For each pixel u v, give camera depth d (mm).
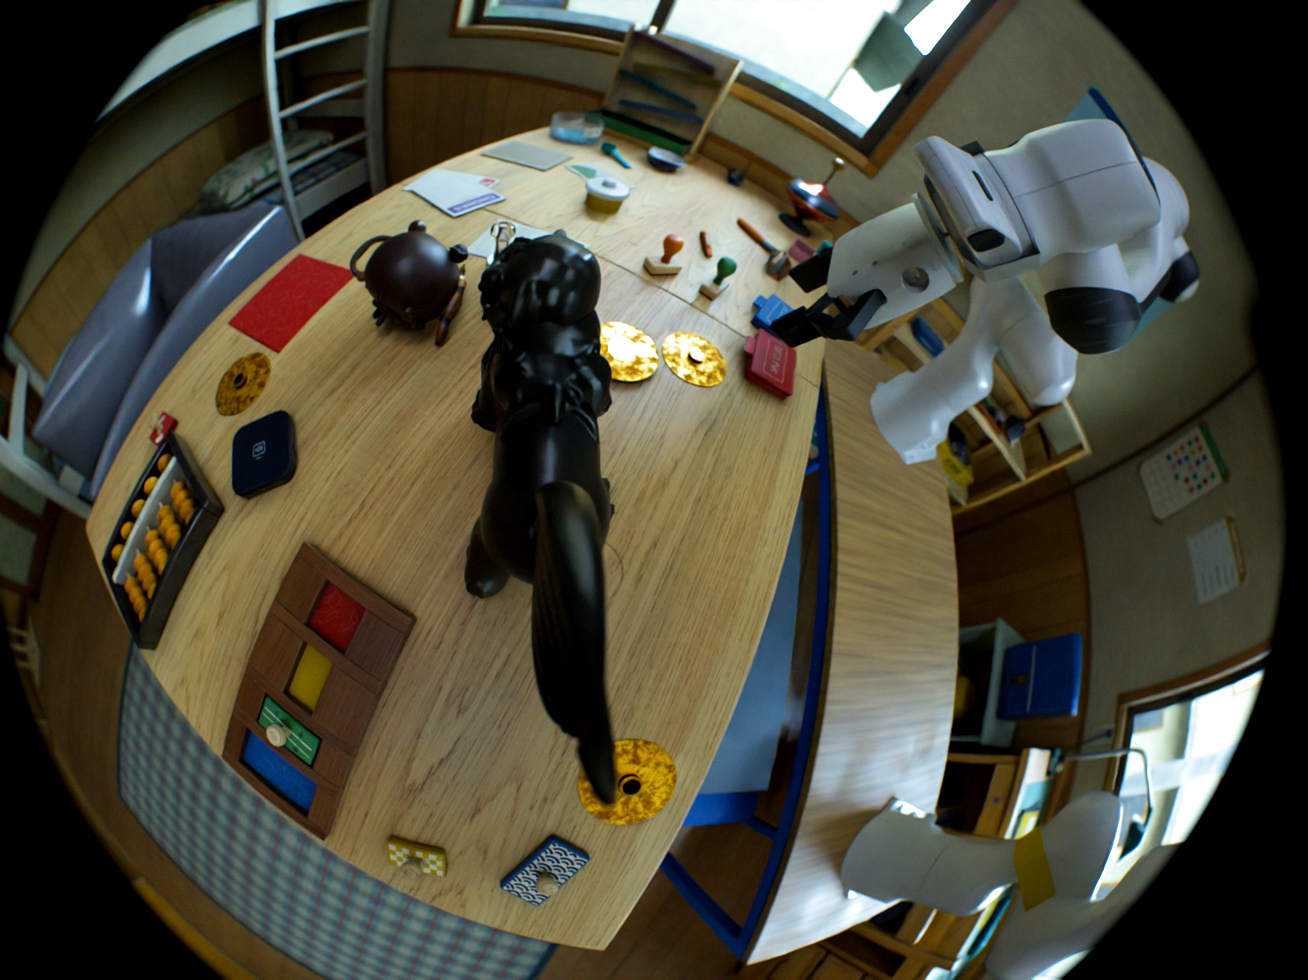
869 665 427
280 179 655
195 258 320
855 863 278
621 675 298
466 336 374
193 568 183
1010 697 720
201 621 171
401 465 304
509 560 197
